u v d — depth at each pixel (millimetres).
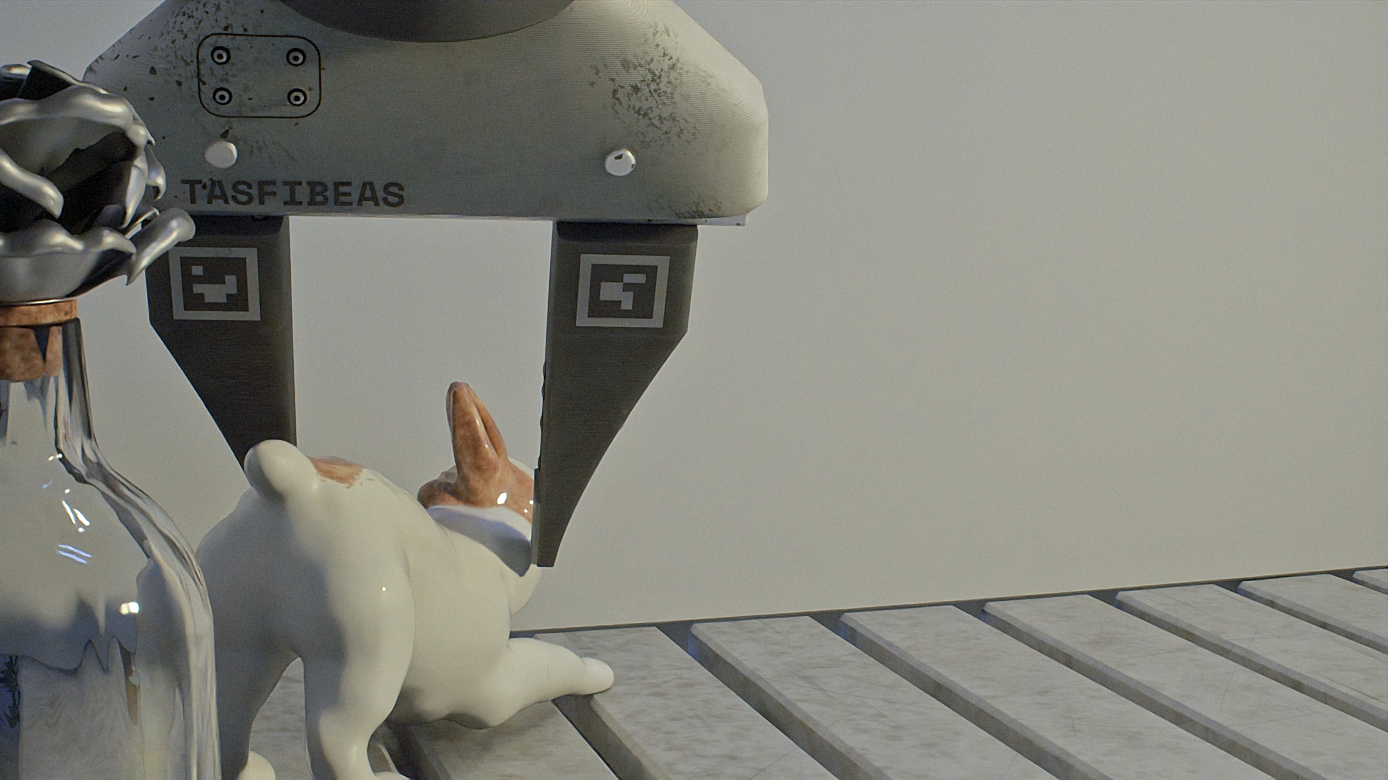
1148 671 487
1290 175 575
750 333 526
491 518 431
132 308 473
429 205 355
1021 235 548
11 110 193
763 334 528
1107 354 563
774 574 538
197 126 339
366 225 489
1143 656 501
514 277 503
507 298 504
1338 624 538
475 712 417
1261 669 499
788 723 458
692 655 528
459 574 403
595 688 461
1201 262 569
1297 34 569
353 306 491
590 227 370
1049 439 560
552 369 387
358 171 348
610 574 523
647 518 524
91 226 215
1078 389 561
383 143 345
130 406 476
